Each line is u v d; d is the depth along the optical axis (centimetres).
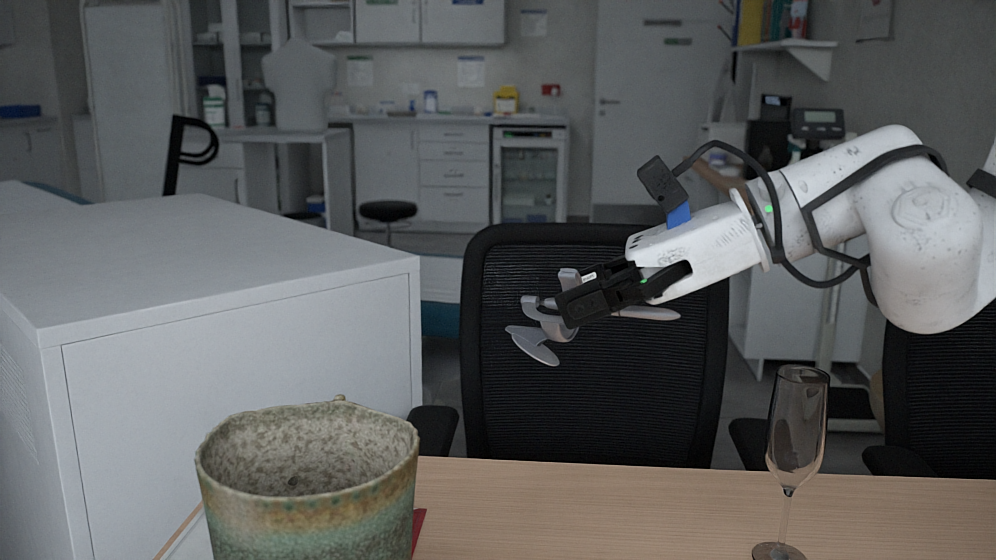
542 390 150.7
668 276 60.5
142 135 460.2
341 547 54.8
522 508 92.7
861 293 310.8
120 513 109.8
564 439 152.2
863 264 59.7
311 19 626.0
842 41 346.5
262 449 65.8
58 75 599.8
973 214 51.9
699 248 60.6
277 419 65.7
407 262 136.5
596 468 102.2
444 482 98.5
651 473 101.0
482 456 151.5
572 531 88.1
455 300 223.5
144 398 109.0
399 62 630.6
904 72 282.1
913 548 84.7
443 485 97.7
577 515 91.3
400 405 141.9
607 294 63.0
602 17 590.8
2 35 575.0
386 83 635.9
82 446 104.3
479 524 89.3
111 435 106.8
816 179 59.9
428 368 240.9
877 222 55.0
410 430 63.4
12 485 138.8
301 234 155.2
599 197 626.6
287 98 443.2
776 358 320.9
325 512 53.3
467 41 590.8
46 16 584.4
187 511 116.9
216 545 56.9
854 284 310.1
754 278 313.1
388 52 629.3
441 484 98.0
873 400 176.3
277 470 66.9
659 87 602.0
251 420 65.1
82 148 622.7
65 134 611.6
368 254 138.9
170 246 144.1
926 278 53.8
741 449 126.0
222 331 115.2
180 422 113.4
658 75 599.7
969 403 135.9
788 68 429.8
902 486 97.6
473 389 148.6
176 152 359.6
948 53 249.3
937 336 135.8
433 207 600.5
